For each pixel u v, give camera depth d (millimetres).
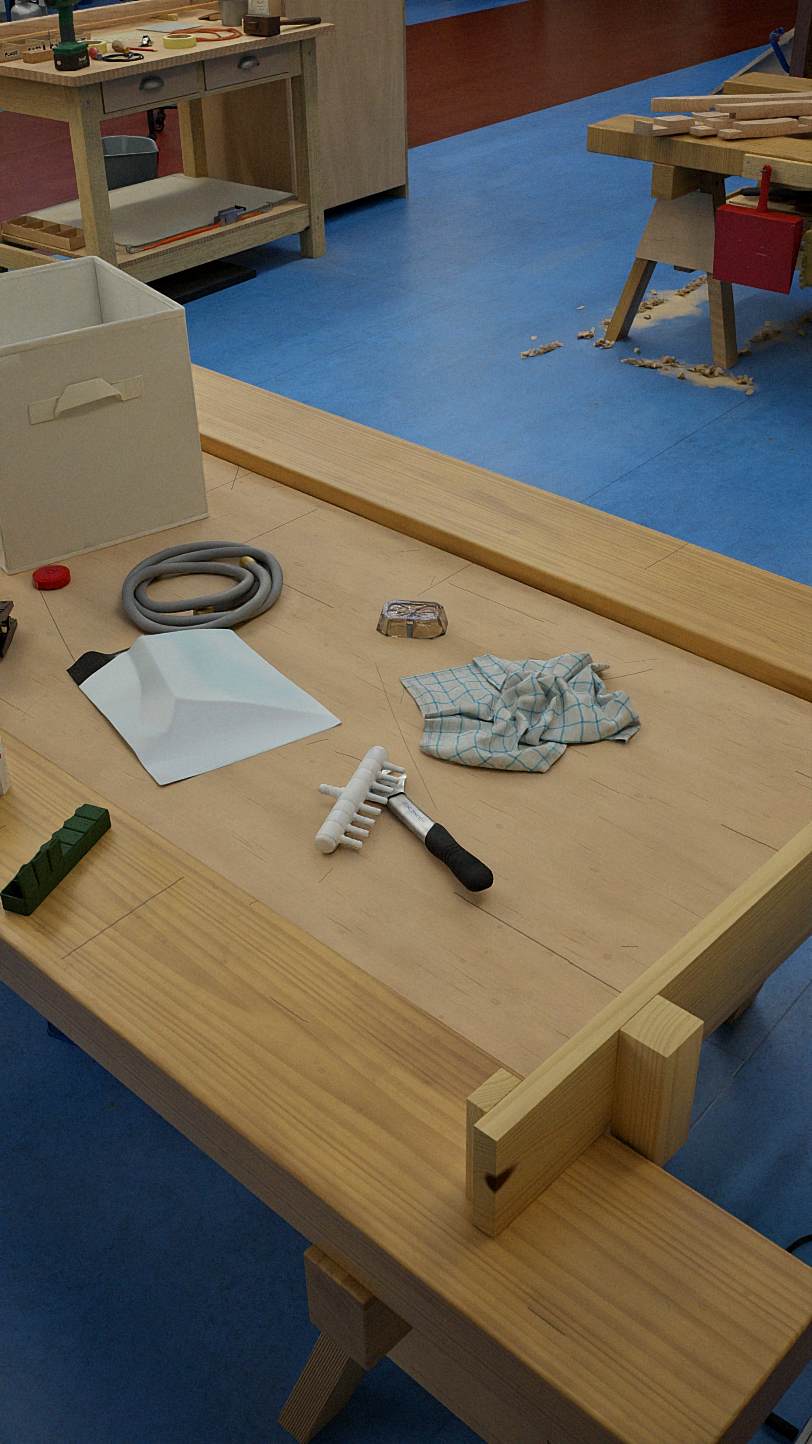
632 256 5329
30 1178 1921
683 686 1745
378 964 1356
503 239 5539
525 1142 1043
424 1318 1067
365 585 1968
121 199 5335
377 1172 1121
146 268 4783
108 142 5984
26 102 4518
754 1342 995
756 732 1662
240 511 2166
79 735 1680
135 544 2082
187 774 1609
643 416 4059
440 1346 1069
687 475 3728
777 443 3889
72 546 2044
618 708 1658
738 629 1796
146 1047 1233
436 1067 1210
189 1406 1651
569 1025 1287
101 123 7434
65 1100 2032
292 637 1857
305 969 1309
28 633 1877
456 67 8569
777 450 3851
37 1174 1926
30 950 1336
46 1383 1676
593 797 1565
